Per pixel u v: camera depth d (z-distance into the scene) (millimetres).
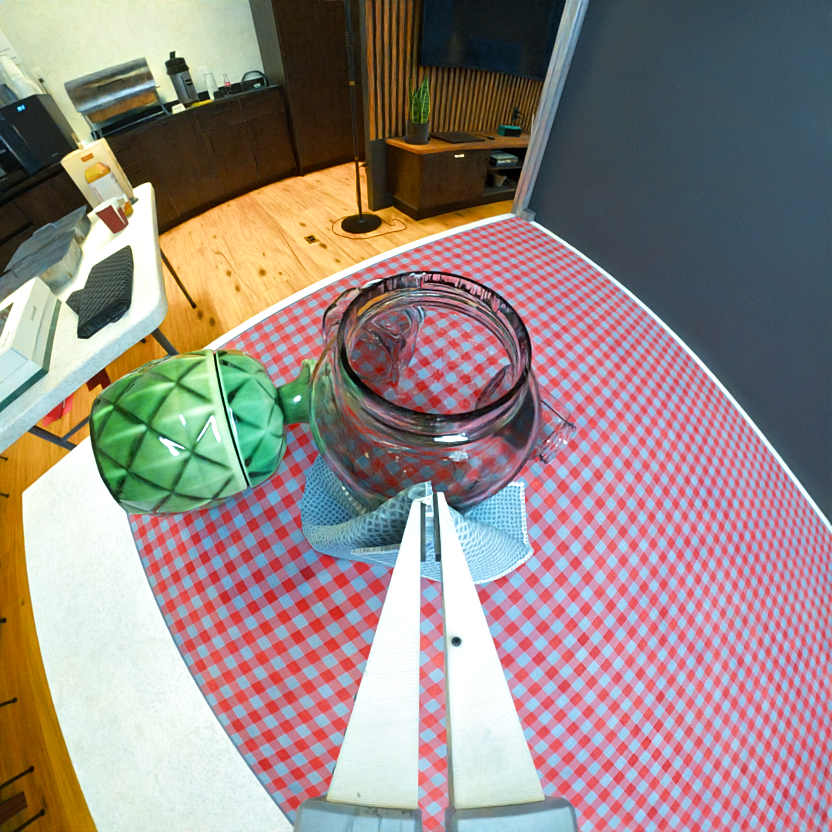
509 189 1950
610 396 418
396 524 149
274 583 291
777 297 286
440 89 1278
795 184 192
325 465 326
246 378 249
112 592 255
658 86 251
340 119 1966
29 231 1055
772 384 351
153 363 225
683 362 467
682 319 473
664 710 209
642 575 296
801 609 240
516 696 238
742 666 218
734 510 329
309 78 1518
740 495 341
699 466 366
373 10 757
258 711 218
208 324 1376
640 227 443
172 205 1756
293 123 1785
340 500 303
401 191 1680
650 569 299
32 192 934
